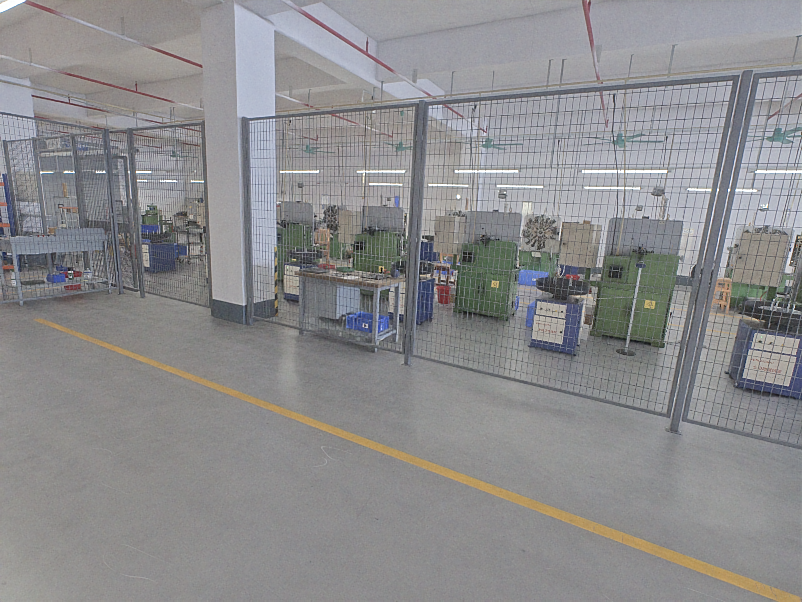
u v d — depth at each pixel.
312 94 10.877
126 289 6.762
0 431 2.667
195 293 6.956
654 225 5.283
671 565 1.888
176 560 1.782
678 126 10.287
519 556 1.898
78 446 2.554
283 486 2.290
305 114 4.339
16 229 8.350
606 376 4.169
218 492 2.215
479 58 6.456
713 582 1.807
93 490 2.178
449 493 2.303
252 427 2.879
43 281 5.714
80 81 10.709
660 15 5.272
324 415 3.098
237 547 1.867
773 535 2.103
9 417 2.839
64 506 2.055
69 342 4.344
